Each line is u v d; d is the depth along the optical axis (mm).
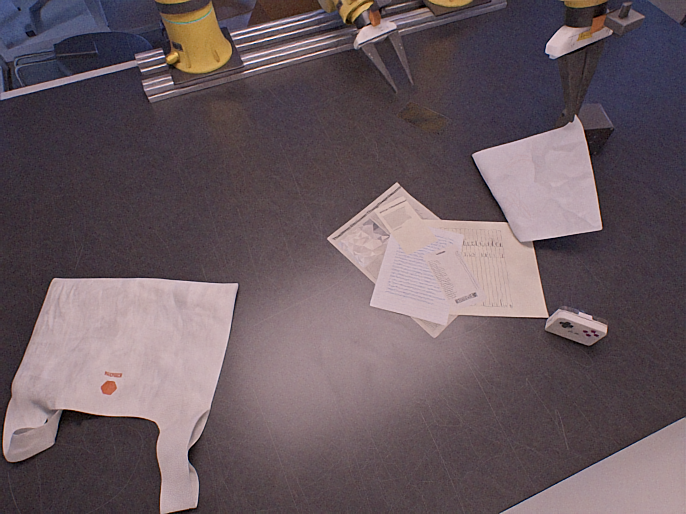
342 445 697
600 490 498
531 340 782
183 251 881
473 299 822
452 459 685
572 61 692
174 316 799
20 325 803
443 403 728
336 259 869
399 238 891
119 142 1035
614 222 910
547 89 1118
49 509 655
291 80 1143
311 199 945
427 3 1235
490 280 842
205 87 1126
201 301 796
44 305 807
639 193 947
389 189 950
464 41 1221
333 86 1130
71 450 696
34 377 724
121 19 2611
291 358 769
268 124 1062
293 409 725
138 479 674
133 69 1169
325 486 668
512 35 1233
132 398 733
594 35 676
